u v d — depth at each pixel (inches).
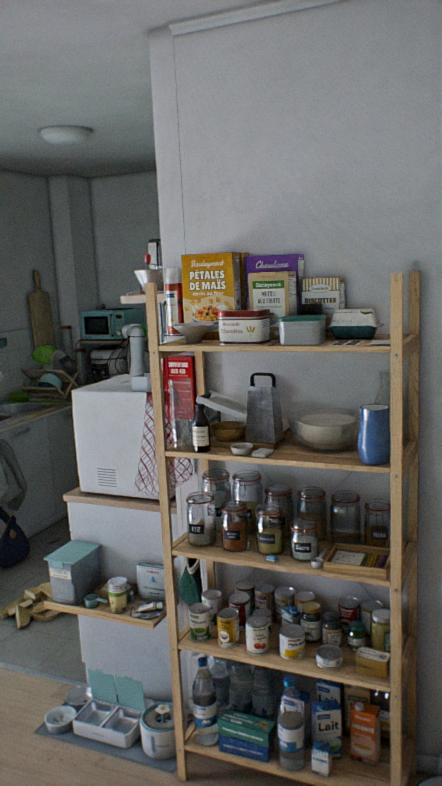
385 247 85.60
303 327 78.62
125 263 234.02
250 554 88.25
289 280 83.88
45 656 131.03
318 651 87.52
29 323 219.43
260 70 87.72
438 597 91.52
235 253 87.32
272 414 85.59
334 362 91.14
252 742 92.39
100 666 119.75
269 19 86.03
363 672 84.32
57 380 203.23
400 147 82.64
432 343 85.52
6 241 208.46
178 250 97.32
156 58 93.14
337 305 85.16
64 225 225.82
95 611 106.56
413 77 80.57
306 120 86.56
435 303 84.45
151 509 108.85
